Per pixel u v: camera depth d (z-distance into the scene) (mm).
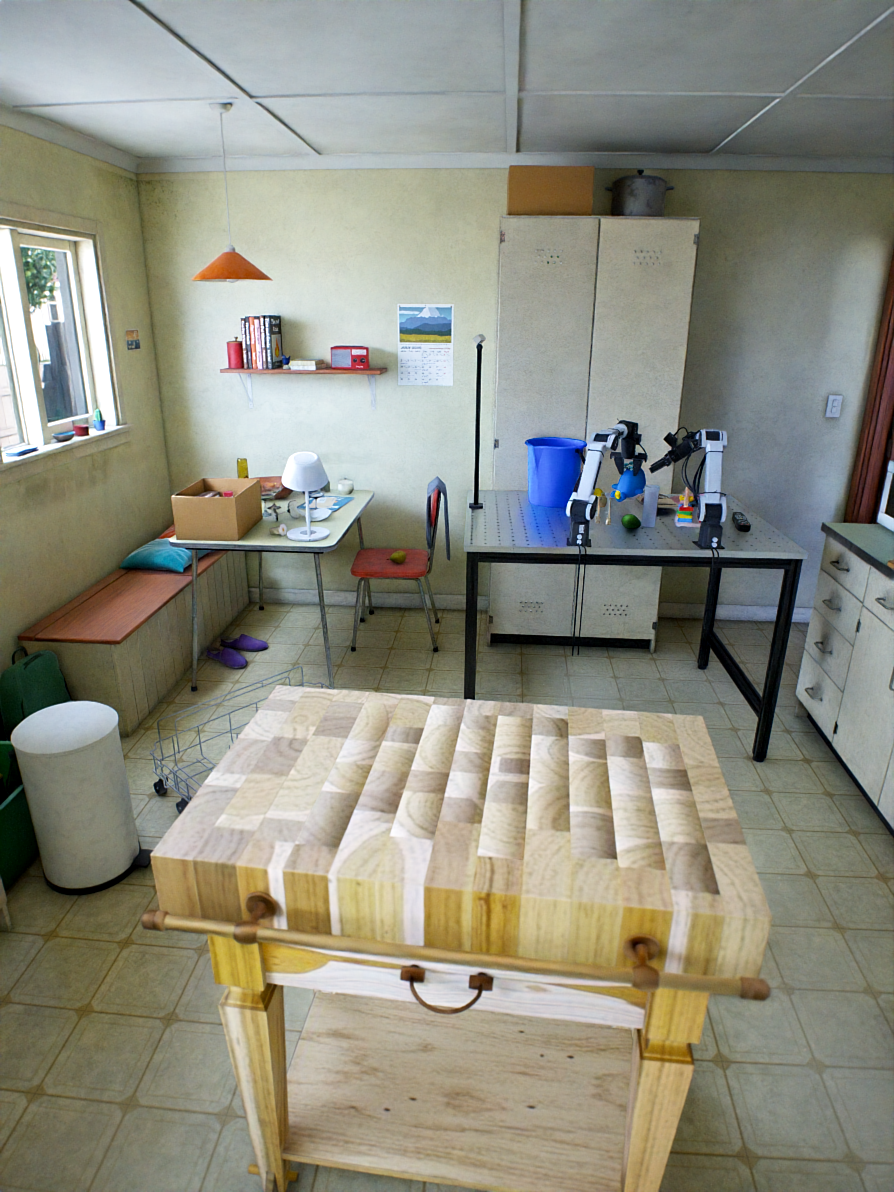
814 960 2067
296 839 1156
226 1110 1658
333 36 2095
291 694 1596
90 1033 1833
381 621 4358
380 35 2087
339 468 4307
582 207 3368
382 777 1314
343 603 4585
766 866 2433
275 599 4611
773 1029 1862
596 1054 1646
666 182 3380
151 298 4053
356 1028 1705
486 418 4143
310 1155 1434
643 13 1901
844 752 2818
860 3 1783
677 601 4428
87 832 2221
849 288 3763
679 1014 1138
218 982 1251
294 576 4564
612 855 1127
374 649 3996
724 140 3282
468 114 2937
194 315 4068
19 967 2016
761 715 2963
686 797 1265
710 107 2764
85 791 2180
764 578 4336
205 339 4109
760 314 3843
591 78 2455
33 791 2162
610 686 3621
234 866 1102
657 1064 1182
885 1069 1752
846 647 2838
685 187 3665
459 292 3923
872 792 2589
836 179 3596
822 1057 1786
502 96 2651
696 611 4424
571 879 1079
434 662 3855
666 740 1435
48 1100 1665
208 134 3271
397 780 1306
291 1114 1511
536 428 3599
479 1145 1456
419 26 2018
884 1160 1551
